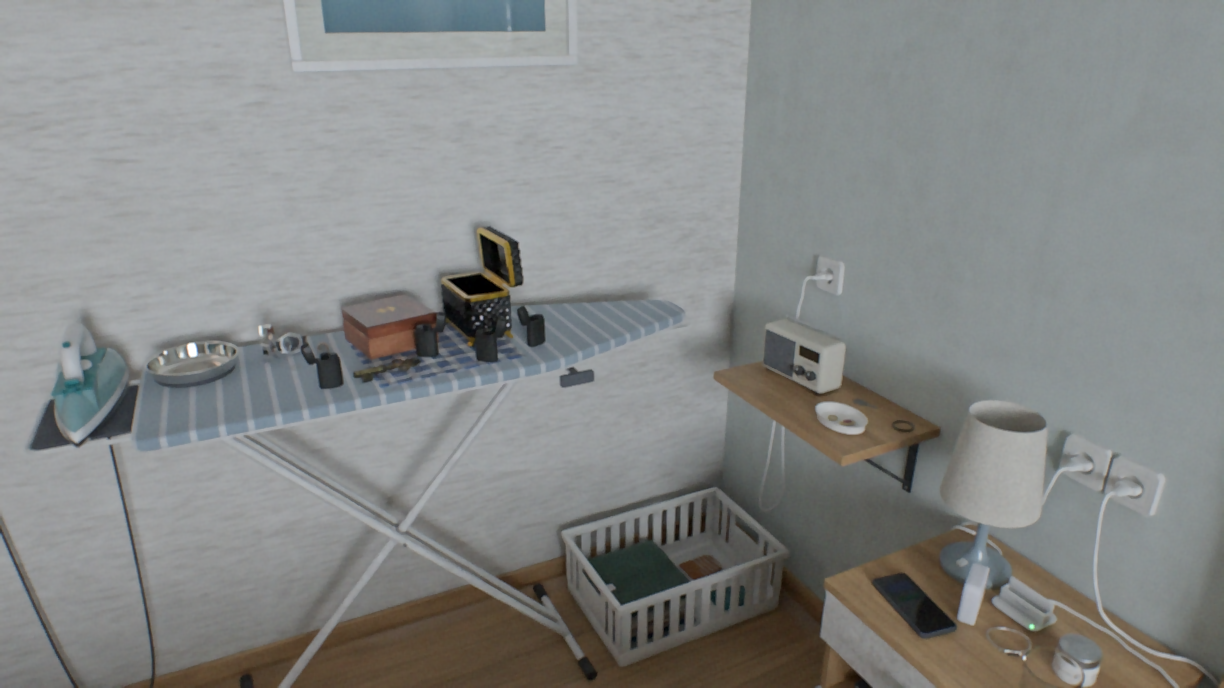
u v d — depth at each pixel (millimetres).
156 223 1531
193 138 1510
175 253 1565
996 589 1395
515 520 2172
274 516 1850
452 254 1828
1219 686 1159
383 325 1557
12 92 1359
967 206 1480
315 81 1573
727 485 2457
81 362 1386
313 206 1653
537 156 1839
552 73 1787
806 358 1771
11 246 1435
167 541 1755
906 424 1643
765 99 1966
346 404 1393
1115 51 1186
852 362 1844
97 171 1457
